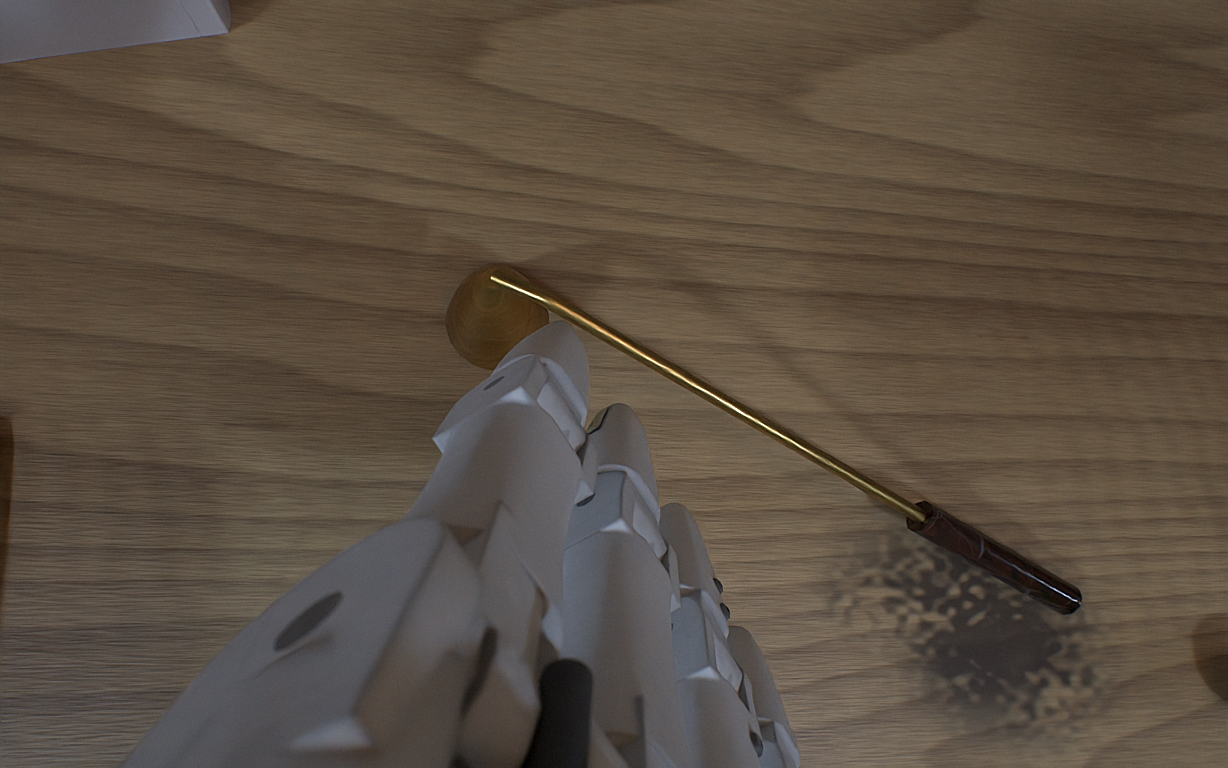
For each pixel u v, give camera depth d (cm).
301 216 20.5
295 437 19.0
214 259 19.8
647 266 21.8
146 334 19.1
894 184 23.9
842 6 25.3
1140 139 26.0
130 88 20.5
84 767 16.6
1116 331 23.9
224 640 17.7
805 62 24.5
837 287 22.7
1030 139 25.2
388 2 22.5
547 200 21.8
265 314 19.7
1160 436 23.3
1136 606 21.7
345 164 21.0
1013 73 25.8
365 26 22.2
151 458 18.4
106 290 19.2
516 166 21.9
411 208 21.0
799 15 24.9
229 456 18.7
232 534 18.3
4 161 19.5
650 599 6.8
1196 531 22.7
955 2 26.1
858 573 20.6
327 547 18.5
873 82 24.7
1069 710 20.7
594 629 6.0
